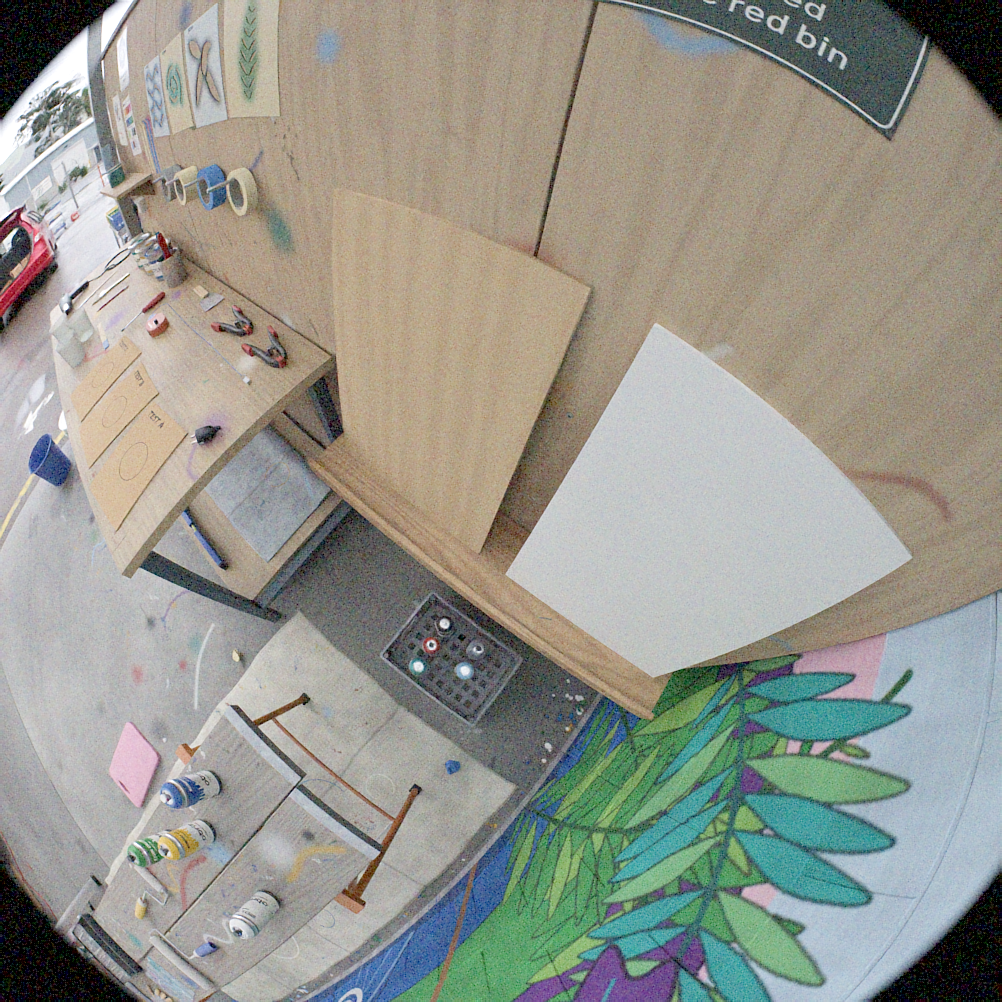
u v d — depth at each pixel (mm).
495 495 650
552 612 792
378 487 861
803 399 280
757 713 551
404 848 1031
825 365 243
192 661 1196
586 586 669
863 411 240
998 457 134
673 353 334
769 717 512
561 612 783
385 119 286
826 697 414
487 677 1369
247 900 415
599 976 257
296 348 804
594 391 452
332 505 1381
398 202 384
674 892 352
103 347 753
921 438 203
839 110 87
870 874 117
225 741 612
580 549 611
